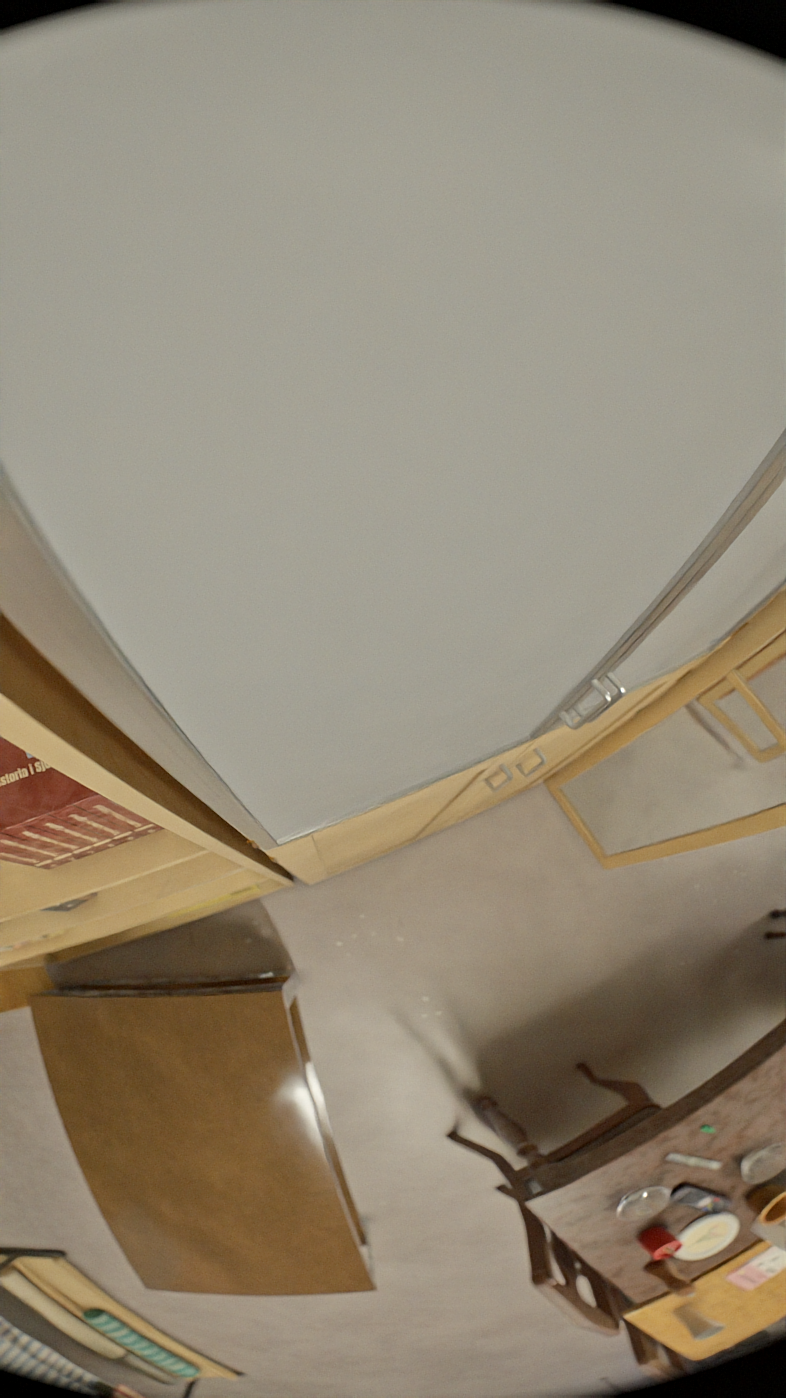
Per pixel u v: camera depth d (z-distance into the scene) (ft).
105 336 0.242
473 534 0.654
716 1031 3.979
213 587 0.541
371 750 1.386
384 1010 4.320
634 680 2.312
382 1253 2.508
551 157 0.164
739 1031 3.939
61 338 0.228
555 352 0.392
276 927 4.756
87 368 0.259
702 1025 4.043
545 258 0.275
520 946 4.671
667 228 0.243
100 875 1.863
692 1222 1.268
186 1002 3.144
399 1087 3.854
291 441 0.402
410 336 0.333
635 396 0.490
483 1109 3.492
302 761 1.221
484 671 1.190
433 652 0.961
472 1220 2.798
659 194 0.200
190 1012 3.103
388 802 2.156
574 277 0.301
